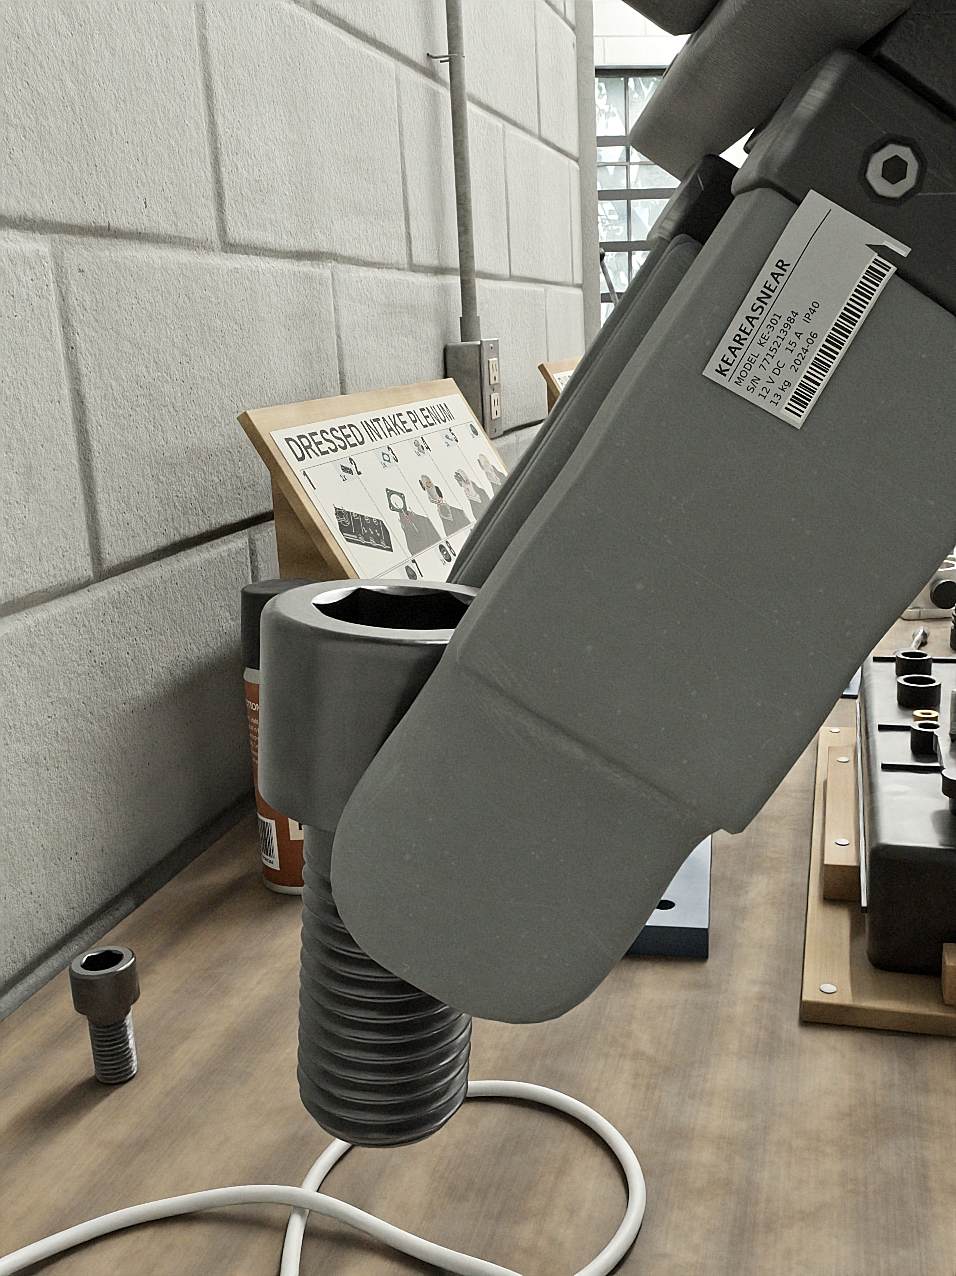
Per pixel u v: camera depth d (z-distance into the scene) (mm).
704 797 102
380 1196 483
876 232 90
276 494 831
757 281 92
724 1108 526
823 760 898
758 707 100
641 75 5694
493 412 1384
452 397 1164
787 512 96
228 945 693
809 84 90
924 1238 446
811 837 795
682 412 94
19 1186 500
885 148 88
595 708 100
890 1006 575
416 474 984
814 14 88
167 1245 463
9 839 664
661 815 106
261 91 932
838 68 88
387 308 1197
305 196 1012
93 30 724
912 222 90
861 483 96
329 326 1063
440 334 1356
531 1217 467
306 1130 526
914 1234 449
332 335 1070
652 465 96
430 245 1316
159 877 815
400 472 957
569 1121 523
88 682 731
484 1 1493
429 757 105
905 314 93
